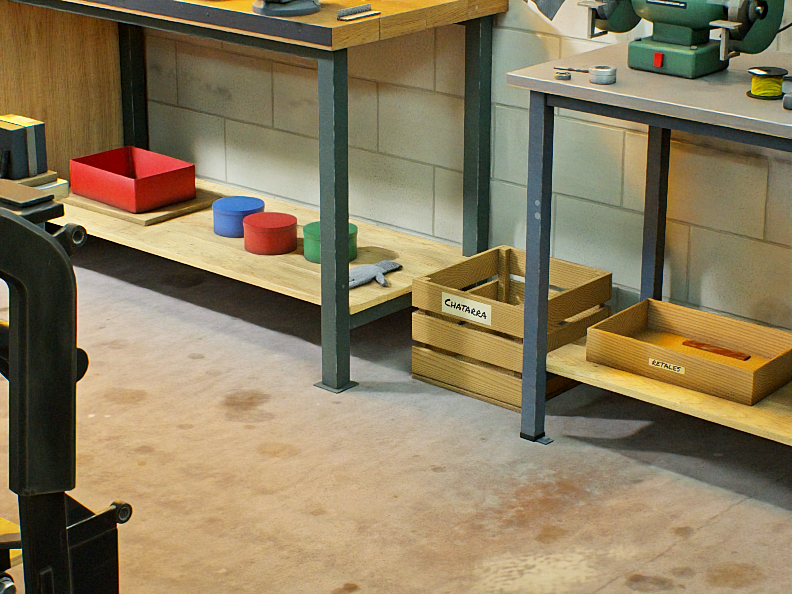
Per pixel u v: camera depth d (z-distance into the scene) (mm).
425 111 4804
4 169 2962
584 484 3915
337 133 4200
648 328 4279
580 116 4475
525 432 4132
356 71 4931
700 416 3850
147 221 4987
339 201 4259
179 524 3732
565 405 4324
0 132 2966
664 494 3870
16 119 3011
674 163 4328
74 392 1177
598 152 4467
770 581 3510
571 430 4186
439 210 4861
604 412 4285
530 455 4055
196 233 4931
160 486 3901
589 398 4364
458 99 4719
